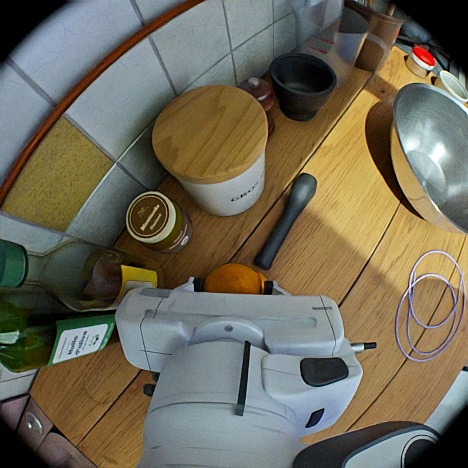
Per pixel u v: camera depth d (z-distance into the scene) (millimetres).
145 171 337
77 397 337
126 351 193
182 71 254
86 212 284
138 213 289
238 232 355
